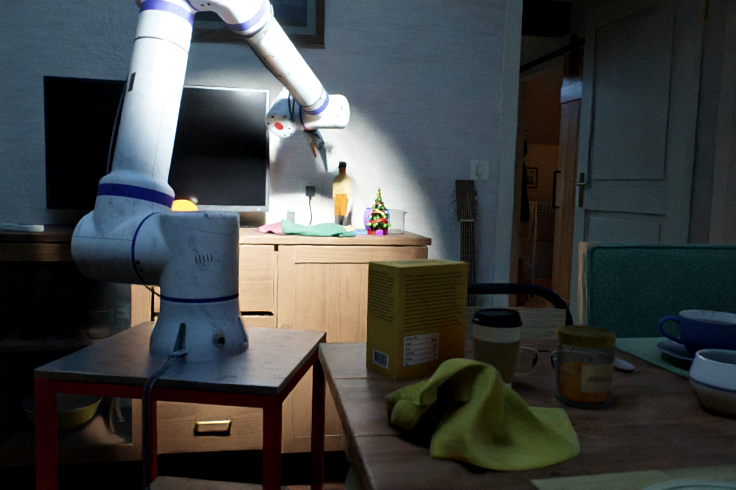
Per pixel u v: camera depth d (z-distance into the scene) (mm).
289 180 2354
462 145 2455
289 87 1679
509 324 783
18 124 2178
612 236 3278
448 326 897
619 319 1233
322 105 1782
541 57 4457
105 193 1281
